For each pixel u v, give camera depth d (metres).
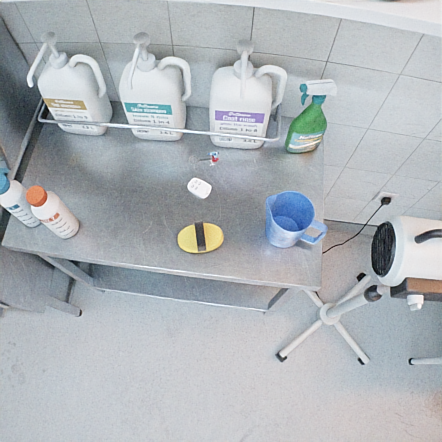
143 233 0.960
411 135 1.092
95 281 1.597
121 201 0.994
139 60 0.828
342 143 1.197
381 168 1.300
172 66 0.877
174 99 0.897
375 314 1.742
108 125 0.977
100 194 1.002
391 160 1.241
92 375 1.630
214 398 1.602
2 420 1.535
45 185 1.012
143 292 1.582
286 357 1.628
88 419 1.554
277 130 0.969
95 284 1.592
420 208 1.546
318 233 0.963
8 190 0.805
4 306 1.141
